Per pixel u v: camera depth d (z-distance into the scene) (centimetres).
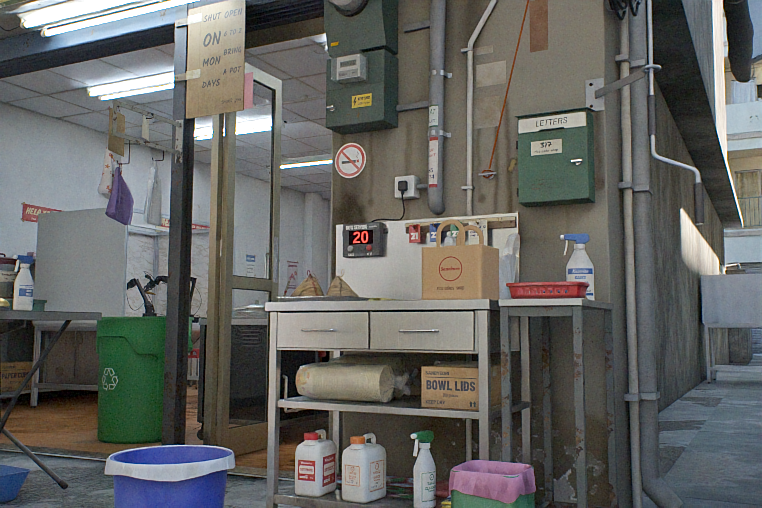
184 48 406.0
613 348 260.2
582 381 216.2
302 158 972.3
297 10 396.6
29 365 711.0
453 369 239.2
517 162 288.4
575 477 268.3
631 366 285.4
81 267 671.6
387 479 284.0
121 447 457.5
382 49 304.9
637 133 301.5
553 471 271.9
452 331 233.3
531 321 280.4
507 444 224.3
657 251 704.3
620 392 277.6
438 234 242.2
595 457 265.8
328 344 252.9
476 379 235.8
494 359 285.4
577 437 215.4
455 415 233.1
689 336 942.9
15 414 634.8
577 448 215.2
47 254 692.9
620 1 298.7
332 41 316.0
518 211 286.4
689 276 978.0
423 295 242.8
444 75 301.6
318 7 390.8
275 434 260.9
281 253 1163.7
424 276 243.3
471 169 294.7
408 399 269.9
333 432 300.3
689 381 917.0
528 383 266.8
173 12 413.3
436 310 243.0
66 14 421.1
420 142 307.8
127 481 192.1
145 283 819.0
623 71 296.7
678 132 925.0
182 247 401.1
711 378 1167.1
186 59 410.4
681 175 938.1
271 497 258.7
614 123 290.1
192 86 398.4
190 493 192.4
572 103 280.9
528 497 205.7
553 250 279.1
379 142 316.5
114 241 656.3
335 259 321.0
